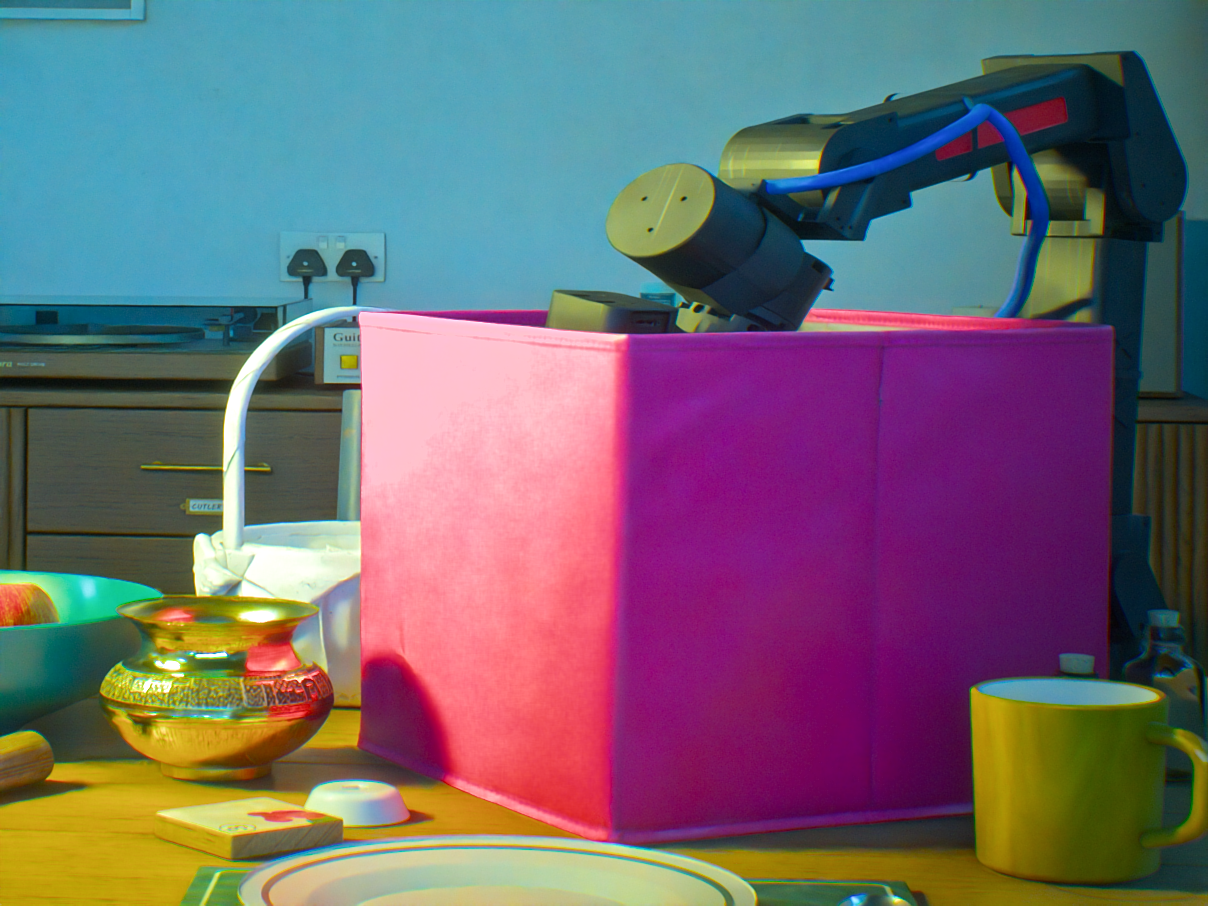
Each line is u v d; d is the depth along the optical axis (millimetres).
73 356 3878
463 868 1243
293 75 4284
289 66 4285
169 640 1494
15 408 3841
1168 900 1255
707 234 1416
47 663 1553
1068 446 1449
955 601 1424
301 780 1503
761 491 1377
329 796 1400
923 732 1416
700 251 1420
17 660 1542
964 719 1424
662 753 1358
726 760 1373
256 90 4291
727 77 4209
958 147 1557
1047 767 1281
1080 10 4150
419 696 1520
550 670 1392
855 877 1295
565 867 1240
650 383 1351
